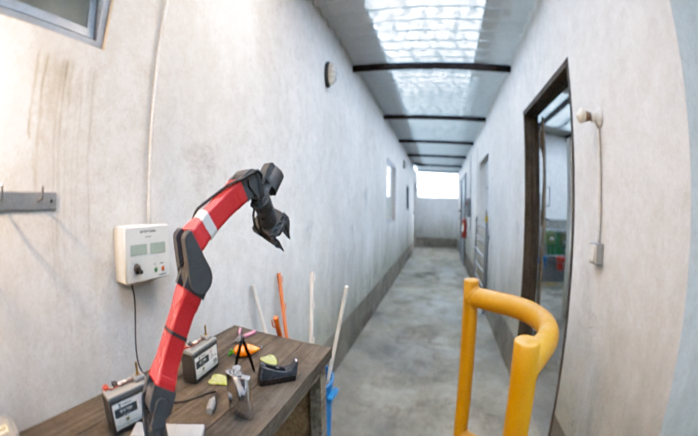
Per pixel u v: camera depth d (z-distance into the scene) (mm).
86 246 645
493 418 2088
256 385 922
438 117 4939
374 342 3634
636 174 819
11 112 361
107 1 643
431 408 2312
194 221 636
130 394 584
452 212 12537
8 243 374
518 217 2710
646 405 637
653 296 689
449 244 12604
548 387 2356
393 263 6592
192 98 1092
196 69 1097
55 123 514
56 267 534
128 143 798
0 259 346
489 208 4459
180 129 1040
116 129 743
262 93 1616
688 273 513
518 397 678
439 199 12681
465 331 1384
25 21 361
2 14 276
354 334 3611
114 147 741
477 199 5898
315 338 2439
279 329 1322
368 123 4121
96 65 632
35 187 462
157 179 939
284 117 1881
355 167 3532
